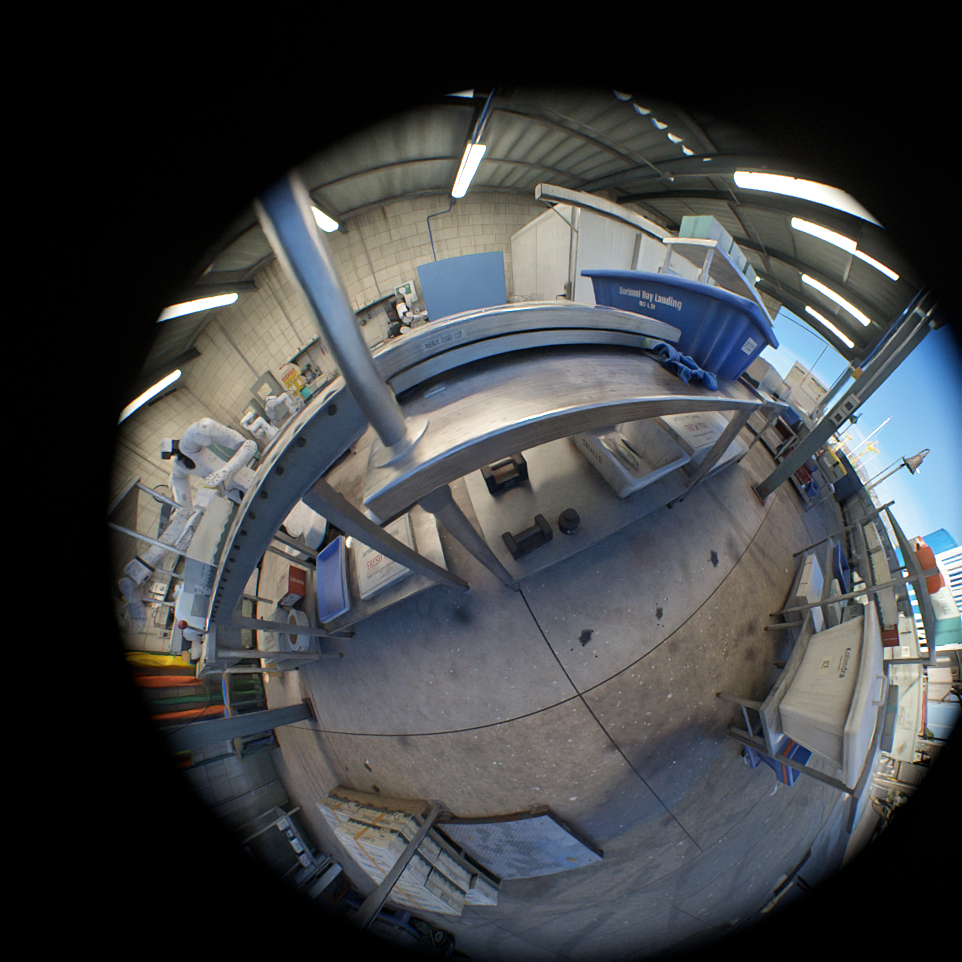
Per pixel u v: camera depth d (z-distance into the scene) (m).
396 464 0.141
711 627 0.826
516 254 0.982
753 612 0.828
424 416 0.163
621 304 0.334
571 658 0.803
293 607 0.498
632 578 0.960
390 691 0.618
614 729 0.620
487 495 0.865
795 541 1.053
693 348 0.286
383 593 0.658
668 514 1.114
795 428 1.181
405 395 0.191
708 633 0.813
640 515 0.840
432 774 0.379
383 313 1.037
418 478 0.146
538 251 0.792
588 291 1.125
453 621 0.852
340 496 0.219
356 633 0.732
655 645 0.815
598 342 0.252
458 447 0.147
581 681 0.753
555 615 0.888
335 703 0.433
